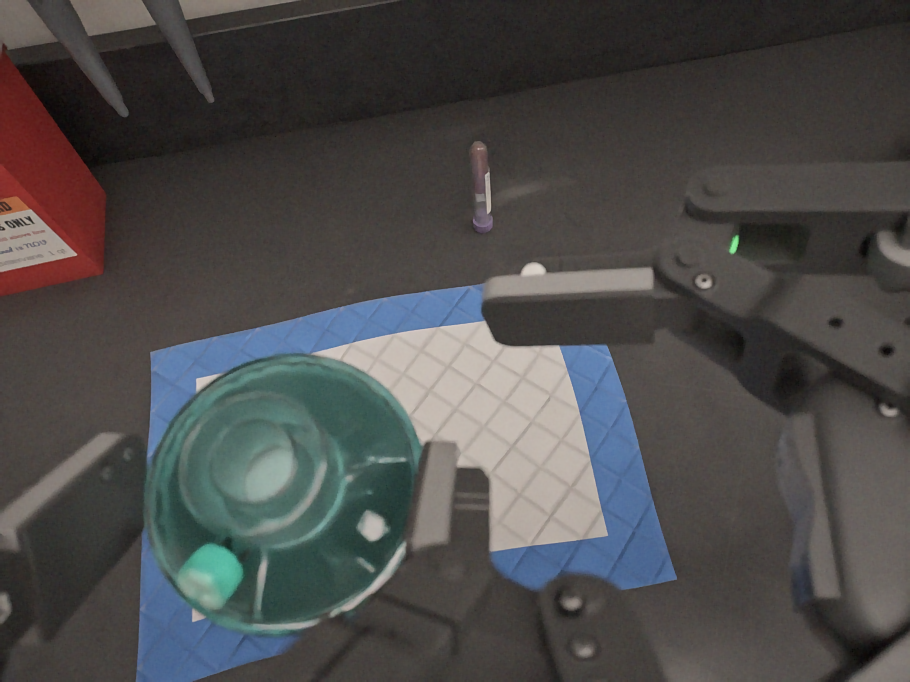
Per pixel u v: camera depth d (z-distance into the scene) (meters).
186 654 0.375
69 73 0.483
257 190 0.534
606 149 0.527
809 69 0.550
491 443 0.420
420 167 0.532
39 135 0.454
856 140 0.512
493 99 0.561
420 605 0.089
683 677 0.355
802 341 0.123
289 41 0.488
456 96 0.556
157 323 0.482
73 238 0.471
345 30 0.488
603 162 0.521
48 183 0.452
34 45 0.480
